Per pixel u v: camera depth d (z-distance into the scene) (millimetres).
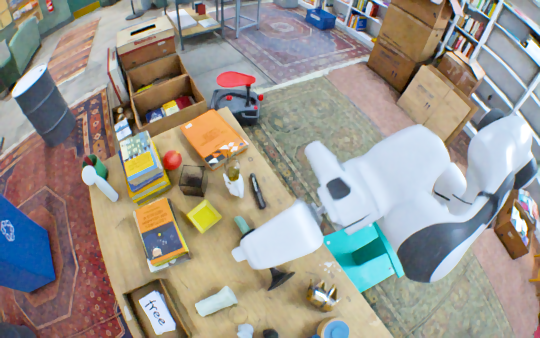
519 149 251
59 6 3067
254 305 586
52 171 1454
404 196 255
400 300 1223
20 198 1220
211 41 2750
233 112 1783
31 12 2483
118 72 1507
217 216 725
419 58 2070
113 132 1603
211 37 2818
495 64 1715
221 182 805
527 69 1323
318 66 2587
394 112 2278
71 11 3443
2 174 1278
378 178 255
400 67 2336
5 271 541
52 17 3116
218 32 2911
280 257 213
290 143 1881
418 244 230
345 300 610
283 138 1903
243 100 1924
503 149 255
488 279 1253
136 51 1615
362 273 1324
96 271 1115
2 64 1613
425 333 1063
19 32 1787
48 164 1483
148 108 1676
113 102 1797
